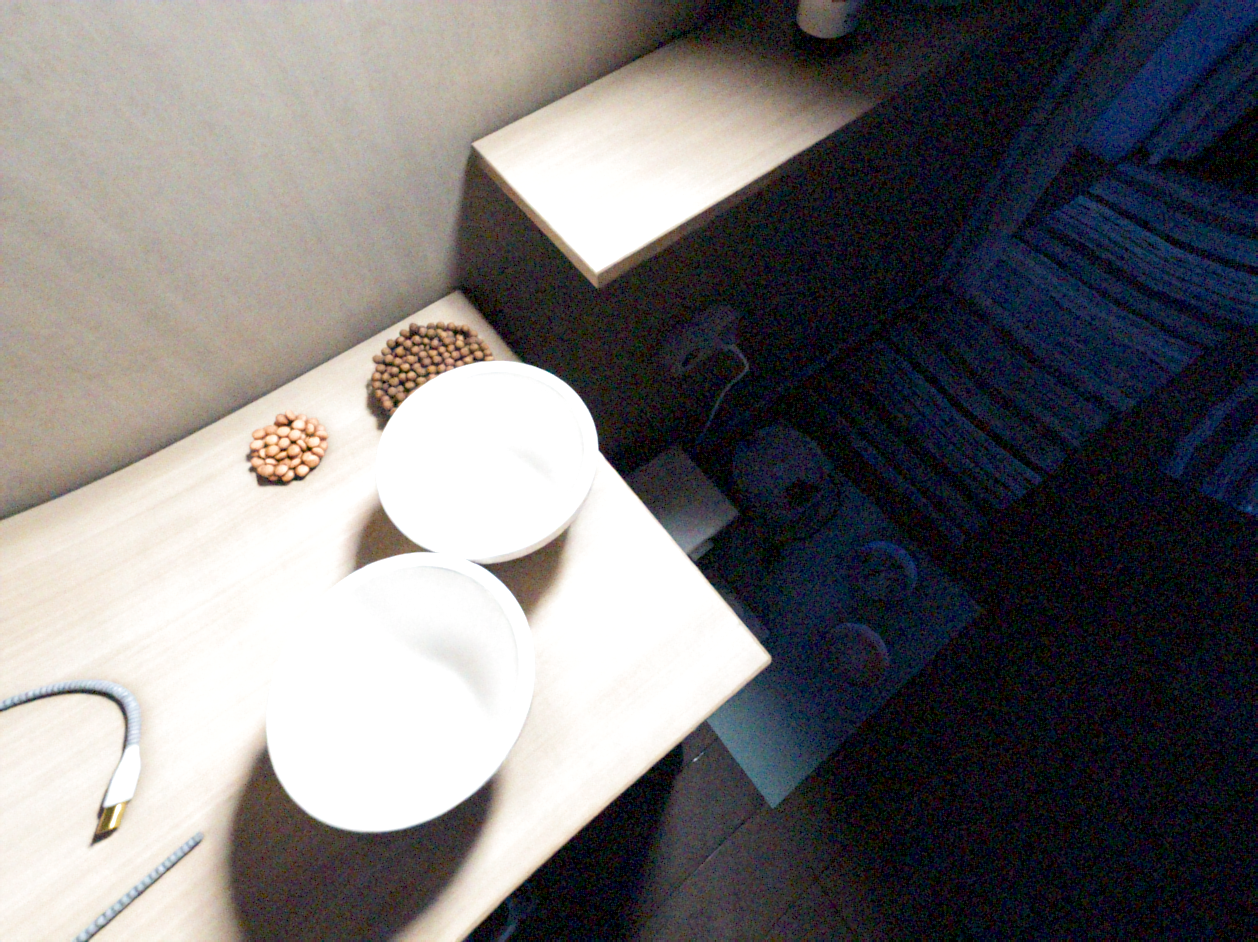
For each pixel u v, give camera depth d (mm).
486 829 457
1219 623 1365
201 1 408
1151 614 1369
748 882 1169
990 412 1573
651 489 1141
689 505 1126
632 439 1237
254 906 446
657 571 536
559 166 549
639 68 604
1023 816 1214
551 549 546
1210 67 1771
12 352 484
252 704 497
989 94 1138
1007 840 1199
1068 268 1761
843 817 1210
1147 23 1194
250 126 457
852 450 1543
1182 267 1748
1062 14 1102
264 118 459
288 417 587
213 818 467
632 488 1142
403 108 509
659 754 476
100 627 526
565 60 567
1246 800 1245
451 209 603
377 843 455
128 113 423
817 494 1396
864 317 1586
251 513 565
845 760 1250
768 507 1374
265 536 556
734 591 1380
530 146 560
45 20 391
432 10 475
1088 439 1546
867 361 1642
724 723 1279
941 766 1245
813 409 1595
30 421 523
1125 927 1165
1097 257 1775
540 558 542
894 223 1282
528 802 463
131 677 509
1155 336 1657
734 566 1418
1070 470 1512
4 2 384
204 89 432
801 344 1445
